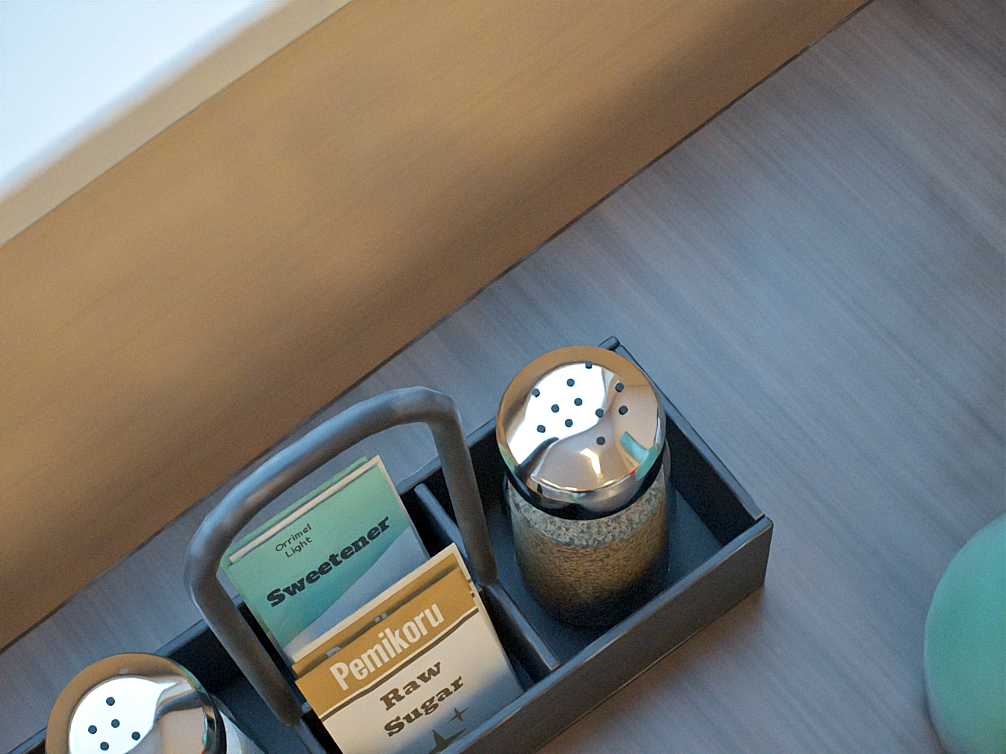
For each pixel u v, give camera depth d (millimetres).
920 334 449
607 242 468
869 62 485
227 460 559
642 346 454
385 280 543
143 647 431
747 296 458
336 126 467
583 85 537
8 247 413
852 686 412
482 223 558
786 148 475
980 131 473
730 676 416
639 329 456
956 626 358
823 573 424
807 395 444
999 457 433
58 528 520
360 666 368
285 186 471
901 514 429
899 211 464
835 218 465
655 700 415
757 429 442
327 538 387
